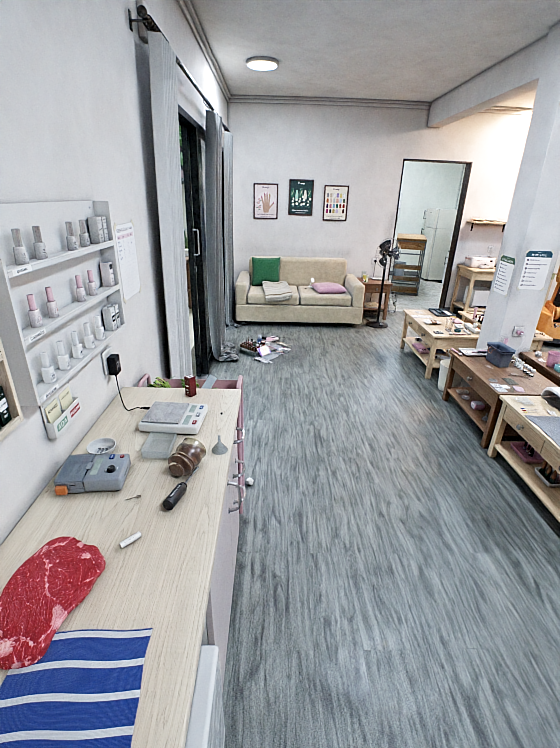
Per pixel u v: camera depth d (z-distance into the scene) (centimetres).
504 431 266.4
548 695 130.3
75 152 114.8
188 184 294.3
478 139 490.3
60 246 106.6
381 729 121.9
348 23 263.7
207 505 98.6
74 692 59.6
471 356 305.7
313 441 271.9
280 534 196.0
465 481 235.7
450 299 579.2
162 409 134.2
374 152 497.3
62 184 108.4
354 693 131.5
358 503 217.3
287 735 120.2
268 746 117.4
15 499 90.7
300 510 211.5
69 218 110.9
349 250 549.4
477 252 550.3
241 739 118.9
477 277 517.7
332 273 539.3
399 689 132.7
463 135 488.5
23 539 86.8
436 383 362.1
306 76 387.5
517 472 228.7
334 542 192.0
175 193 198.5
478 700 129.4
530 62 282.1
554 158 260.3
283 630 151.5
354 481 234.2
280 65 356.2
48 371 96.7
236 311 497.3
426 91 424.6
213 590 100.0
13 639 64.8
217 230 341.6
